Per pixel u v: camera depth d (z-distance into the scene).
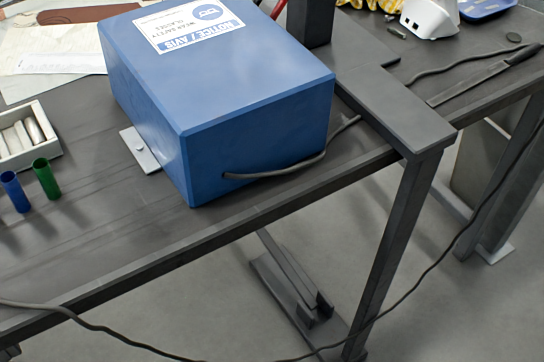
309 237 1.797
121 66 0.750
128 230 0.725
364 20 1.051
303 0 0.891
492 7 1.093
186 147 0.652
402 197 0.898
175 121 0.647
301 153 0.793
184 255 0.717
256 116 0.682
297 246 1.773
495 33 1.039
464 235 1.664
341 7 1.079
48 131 0.794
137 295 1.646
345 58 0.953
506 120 1.888
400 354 1.537
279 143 0.747
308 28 0.925
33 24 1.029
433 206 1.887
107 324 1.581
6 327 0.628
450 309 1.631
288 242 1.783
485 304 1.642
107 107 0.878
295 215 1.853
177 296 1.648
